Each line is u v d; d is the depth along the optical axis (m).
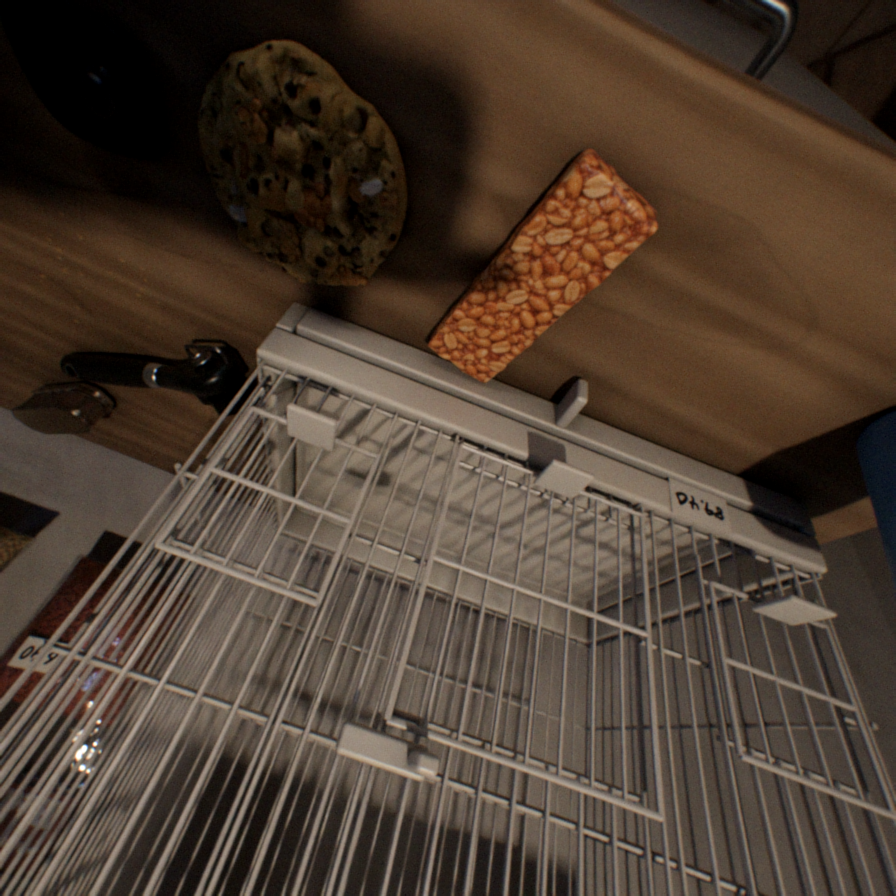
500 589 0.455
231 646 0.456
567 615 0.193
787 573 0.266
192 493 0.179
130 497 0.505
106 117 0.192
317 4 0.158
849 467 0.253
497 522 0.211
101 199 0.246
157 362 0.352
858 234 0.168
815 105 0.363
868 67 0.719
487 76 0.160
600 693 0.552
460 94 0.166
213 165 0.203
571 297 0.201
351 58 0.167
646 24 0.156
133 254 0.270
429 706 0.158
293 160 0.186
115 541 0.475
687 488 0.261
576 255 0.185
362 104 0.172
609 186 0.164
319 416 0.191
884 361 0.202
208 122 0.187
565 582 0.448
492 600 0.446
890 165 0.153
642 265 0.196
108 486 0.504
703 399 0.242
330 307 0.262
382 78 0.169
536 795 0.469
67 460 0.505
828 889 0.203
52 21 0.179
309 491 0.440
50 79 0.196
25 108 0.218
